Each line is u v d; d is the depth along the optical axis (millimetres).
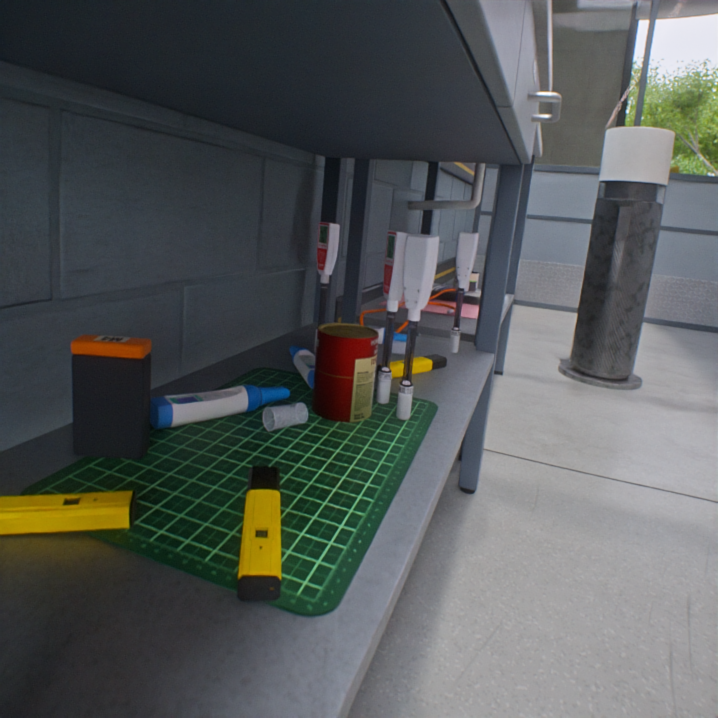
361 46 352
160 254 750
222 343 933
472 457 1116
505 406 1689
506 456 1331
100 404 508
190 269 819
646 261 1916
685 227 3317
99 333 667
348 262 1322
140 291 728
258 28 331
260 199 990
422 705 625
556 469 1282
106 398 507
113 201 656
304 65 412
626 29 5996
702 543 1006
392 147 883
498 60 367
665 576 899
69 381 633
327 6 285
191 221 805
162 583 362
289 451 567
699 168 21136
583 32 6174
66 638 307
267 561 361
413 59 372
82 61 449
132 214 689
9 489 454
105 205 645
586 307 2035
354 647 322
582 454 1378
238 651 311
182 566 378
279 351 952
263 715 271
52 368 607
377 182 1630
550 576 883
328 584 373
